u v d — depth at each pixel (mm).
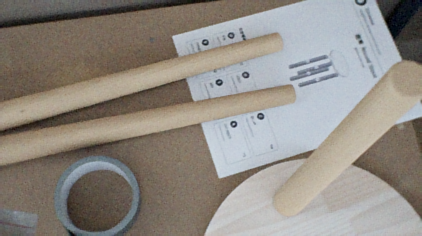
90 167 736
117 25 820
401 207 747
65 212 717
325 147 489
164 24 825
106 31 816
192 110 758
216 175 764
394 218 742
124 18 824
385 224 739
